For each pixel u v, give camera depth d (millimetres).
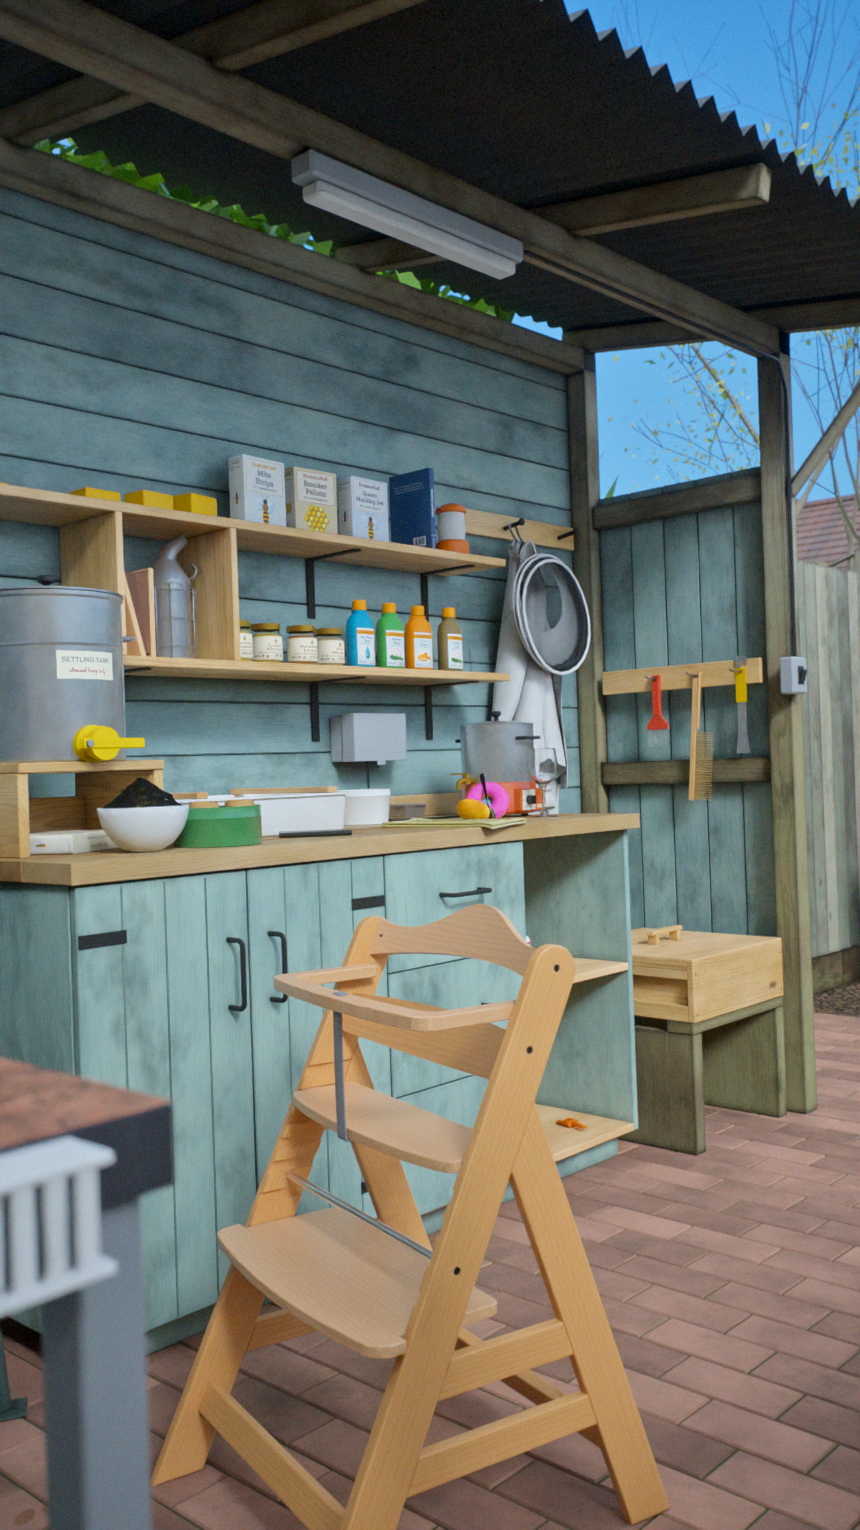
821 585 5458
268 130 2228
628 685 3908
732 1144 3291
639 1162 3167
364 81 2325
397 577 3465
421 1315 1507
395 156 2448
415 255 3161
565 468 4031
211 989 2238
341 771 3295
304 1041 2391
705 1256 2556
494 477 3776
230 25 2088
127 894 2119
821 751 5407
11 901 2183
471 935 1852
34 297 2694
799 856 3555
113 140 2739
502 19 2082
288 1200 1920
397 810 3287
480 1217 1554
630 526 3958
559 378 4021
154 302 2914
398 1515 1485
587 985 3287
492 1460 1556
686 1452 1842
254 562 3104
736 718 3717
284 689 3162
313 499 3083
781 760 3566
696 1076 3211
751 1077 3568
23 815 2215
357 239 3314
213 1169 2231
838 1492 1733
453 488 3642
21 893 2160
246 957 2297
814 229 2941
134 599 2649
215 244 2961
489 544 3751
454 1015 1563
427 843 2635
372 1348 1482
